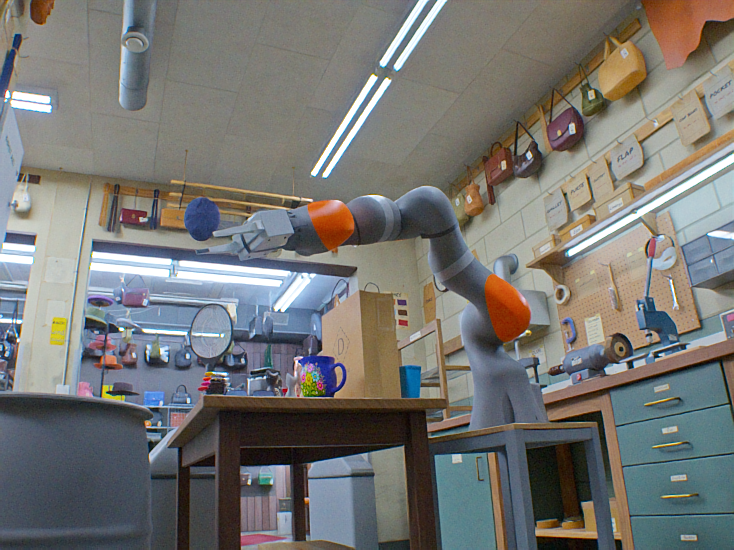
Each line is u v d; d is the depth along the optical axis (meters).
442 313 4.531
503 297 1.637
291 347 7.866
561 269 3.248
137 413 1.176
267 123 3.680
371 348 1.497
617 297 2.800
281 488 7.099
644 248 2.678
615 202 2.669
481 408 1.591
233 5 2.712
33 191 3.846
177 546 2.114
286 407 1.296
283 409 1.303
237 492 1.221
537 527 2.632
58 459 0.968
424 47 3.095
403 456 4.034
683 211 2.501
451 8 2.824
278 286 6.635
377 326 1.542
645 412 1.954
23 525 0.895
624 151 2.821
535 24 2.947
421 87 3.429
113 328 5.672
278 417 1.339
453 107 3.635
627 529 1.960
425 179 4.506
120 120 3.506
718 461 1.655
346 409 1.360
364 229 1.483
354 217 1.478
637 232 2.728
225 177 4.281
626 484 1.991
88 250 3.873
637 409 1.990
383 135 3.899
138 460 1.130
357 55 3.130
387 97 3.506
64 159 3.853
